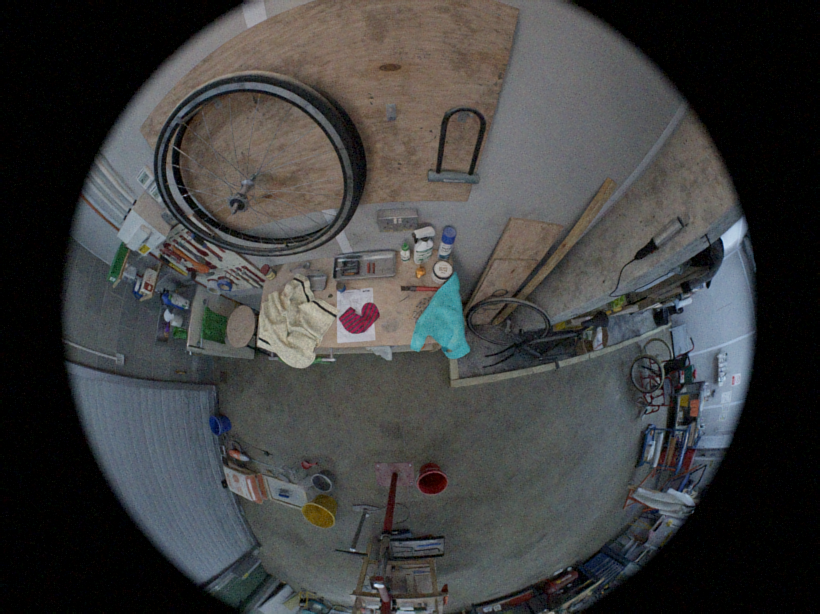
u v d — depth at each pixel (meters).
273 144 0.328
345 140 0.298
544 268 0.950
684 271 0.352
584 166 0.393
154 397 0.631
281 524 1.060
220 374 1.577
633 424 1.315
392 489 1.100
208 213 0.468
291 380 1.609
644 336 1.637
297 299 0.869
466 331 1.728
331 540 1.058
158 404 0.654
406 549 0.510
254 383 1.579
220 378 1.564
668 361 1.053
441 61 0.186
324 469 1.367
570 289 0.951
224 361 1.624
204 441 1.067
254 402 1.521
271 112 0.238
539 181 0.514
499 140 0.393
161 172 0.142
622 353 1.641
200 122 0.148
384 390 1.607
